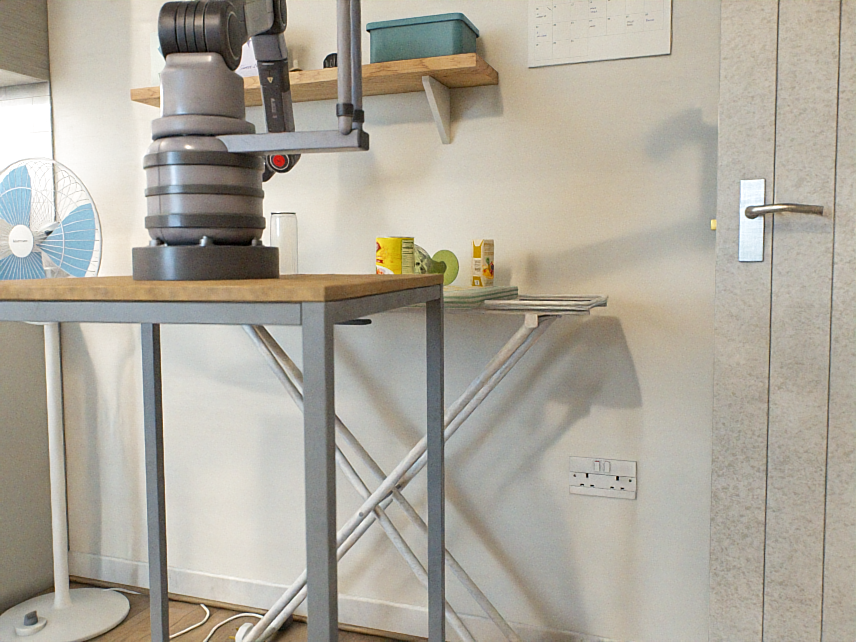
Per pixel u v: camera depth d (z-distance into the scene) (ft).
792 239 4.516
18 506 6.956
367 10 6.054
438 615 4.405
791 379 4.568
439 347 4.292
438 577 4.389
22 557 7.007
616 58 5.396
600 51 5.430
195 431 6.912
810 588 4.593
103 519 7.360
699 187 5.289
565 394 5.713
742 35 4.572
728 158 4.653
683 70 5.273
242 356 6.683
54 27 7.157
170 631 6.426
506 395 5.873
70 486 7.477
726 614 4.833
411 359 6.128
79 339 7.310
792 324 4.546
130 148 6.948
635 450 5.562
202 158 3.349
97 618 6.507
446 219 5.944
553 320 5.271
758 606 4.740
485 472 5.975
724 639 4.849
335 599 2.647
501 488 5.939
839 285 4.416
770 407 4.633
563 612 5.834
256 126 6.476
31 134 7.301
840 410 4.455
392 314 6.159
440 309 4.278
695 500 5.440
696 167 5.286
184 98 3.409
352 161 6.189
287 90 4.924
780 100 4.498
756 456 4.688
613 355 5.571
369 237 6.183
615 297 5.537
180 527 7.045
